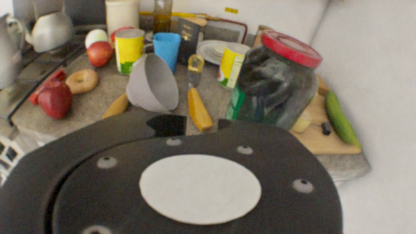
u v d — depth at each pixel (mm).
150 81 341
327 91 519
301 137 338
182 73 448
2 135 173
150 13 587
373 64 361
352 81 452
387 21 282
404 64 250
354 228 331
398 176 247
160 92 353
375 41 343
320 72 628
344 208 397
